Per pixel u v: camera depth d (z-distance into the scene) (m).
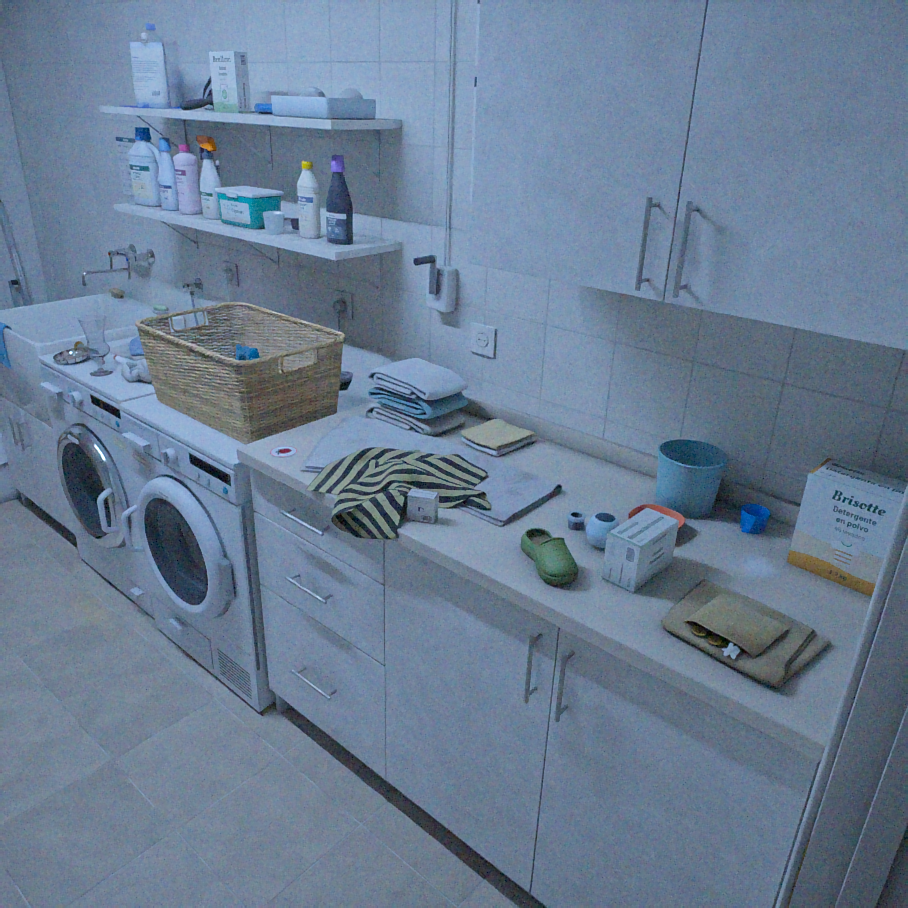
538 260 1.498
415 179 2.092
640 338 1.781
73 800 2.030
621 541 1.392
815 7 1.068
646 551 1.391
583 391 1.932
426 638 1.689
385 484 1.719
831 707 1.156
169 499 2.170
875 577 1.405
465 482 1.769
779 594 1.420
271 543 2.019
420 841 1.948
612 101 1.303
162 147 2.553
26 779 2.087
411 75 1.996
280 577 2.041
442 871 1.874
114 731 2.251
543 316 1.945
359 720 1.988
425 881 1.849
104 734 2.240
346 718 2.030
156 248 3.116
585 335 1.880
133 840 1.927
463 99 1.911
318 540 1.863
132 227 3.195
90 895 1.793
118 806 2.017
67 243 3.650
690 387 1.734
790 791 1.181
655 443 1.838
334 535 1.810
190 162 2.491
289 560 1.983
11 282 3.774
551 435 2.019
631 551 1.383
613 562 1.420
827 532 1.445
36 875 1.834
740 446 1.697
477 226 1.573
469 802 1.767
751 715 1.152
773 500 1.664
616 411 1.884
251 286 2.753
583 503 1.720
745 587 1.438
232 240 2.747
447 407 2.025
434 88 1.961
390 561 1.693
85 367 2.607
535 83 1.389
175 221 2.496
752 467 1.692
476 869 1.882
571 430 1.973
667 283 1.335
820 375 1.539
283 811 2.018
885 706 0.668
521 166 1.461
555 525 1.628
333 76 2.181
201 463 2.072
